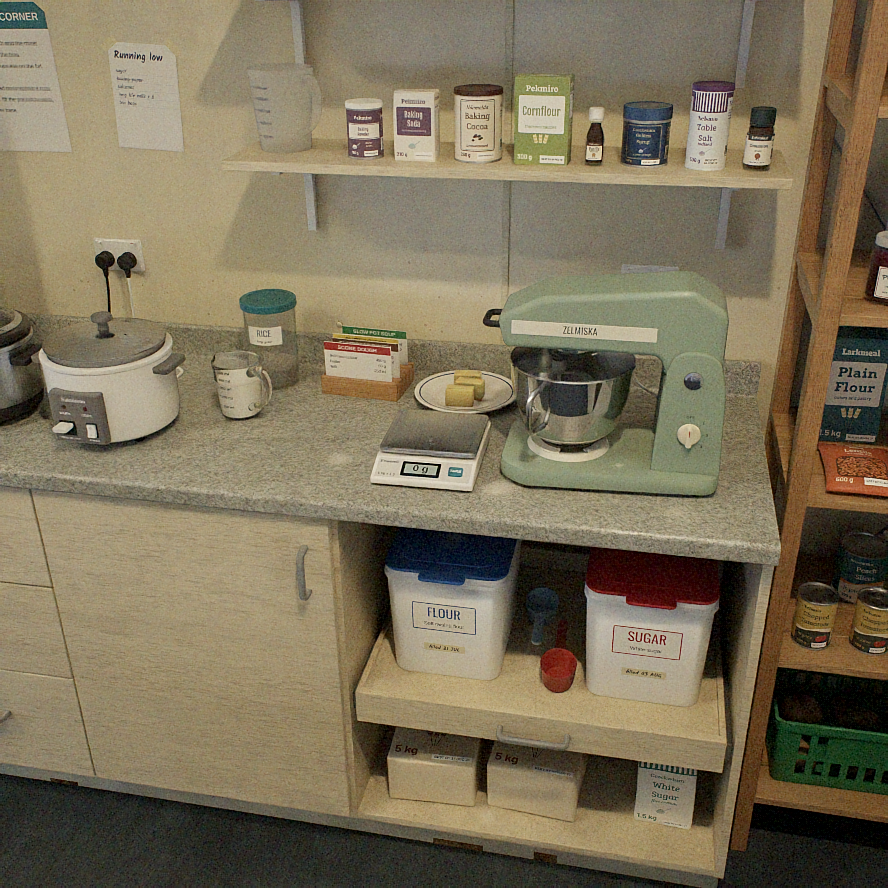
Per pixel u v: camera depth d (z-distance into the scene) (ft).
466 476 5.759
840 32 5.694
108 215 7.342
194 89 6.785
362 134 6.025
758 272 6.554
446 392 6.694
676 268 6.626
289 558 5.989
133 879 6.959
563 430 5.628
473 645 6.435
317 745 6.650
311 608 6.129
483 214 6.758
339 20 6.387
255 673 6.472
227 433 6.472
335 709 6.469
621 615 6.073
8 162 7.318
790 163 6.214
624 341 5.425
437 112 5.958
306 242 7.115
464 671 6.560
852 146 4.887
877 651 6.333
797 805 6.824
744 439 6.308
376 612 7.005
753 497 5.672
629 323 5.374
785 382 6.678
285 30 6.485
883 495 5.721
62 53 6.865
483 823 6.857
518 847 7.034
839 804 6.801
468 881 6.903
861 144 4.875
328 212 6.979
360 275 7.143
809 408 5.528
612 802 7.008
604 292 5.372
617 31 6.080
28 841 7.263
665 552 5.372
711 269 6.607
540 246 6.774
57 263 7.613
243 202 7.078
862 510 5.751
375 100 6.071
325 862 7.057
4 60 6.966
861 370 6.156
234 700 6.621
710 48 6.017
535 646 6.876
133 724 6.927
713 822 6.805
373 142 6.061
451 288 7.044
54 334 6.351
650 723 6.205
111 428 6.162
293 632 6.247
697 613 5.932
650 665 6.215
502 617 6.355
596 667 6.317
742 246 6.500
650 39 6.062
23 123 7.147
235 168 6.122
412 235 6.929
